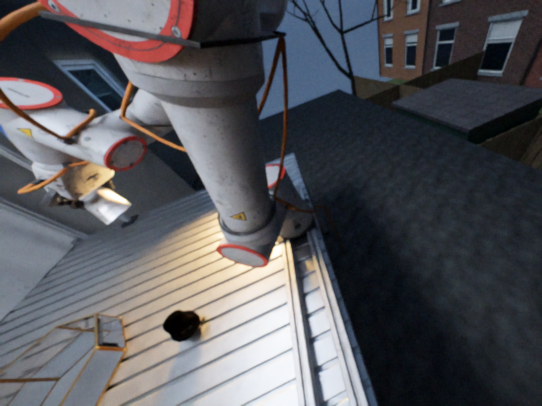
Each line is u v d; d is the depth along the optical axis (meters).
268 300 0.460
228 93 0.143
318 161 2.531
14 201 0.824
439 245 1.264
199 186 2.921
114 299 0.592
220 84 0.135
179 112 0.152
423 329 0.965
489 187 1.505
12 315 0.660
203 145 0.176
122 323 0.515
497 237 1.205
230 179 0.216
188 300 0.519
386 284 1.170
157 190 1.593
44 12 0.100
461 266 1.135
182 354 0.430
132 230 0.882
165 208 0.953
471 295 1.018
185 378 0.384
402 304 1.070
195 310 0.503
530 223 1.216
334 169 2.285
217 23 0.112
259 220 0.310
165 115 0.344
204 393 0.366
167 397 0.368
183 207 0.913
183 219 0.834
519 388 0.754
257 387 0.344
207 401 0.348
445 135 2.205
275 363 0.364
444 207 1.476
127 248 0.780
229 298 0.491
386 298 1.113
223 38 0.120
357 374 0.303
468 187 1.559
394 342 0.957
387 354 0.930
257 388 0.343
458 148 1.966
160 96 0.134
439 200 1.538
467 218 1.356
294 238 0.598
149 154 1.673
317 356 0.355
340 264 1.349
